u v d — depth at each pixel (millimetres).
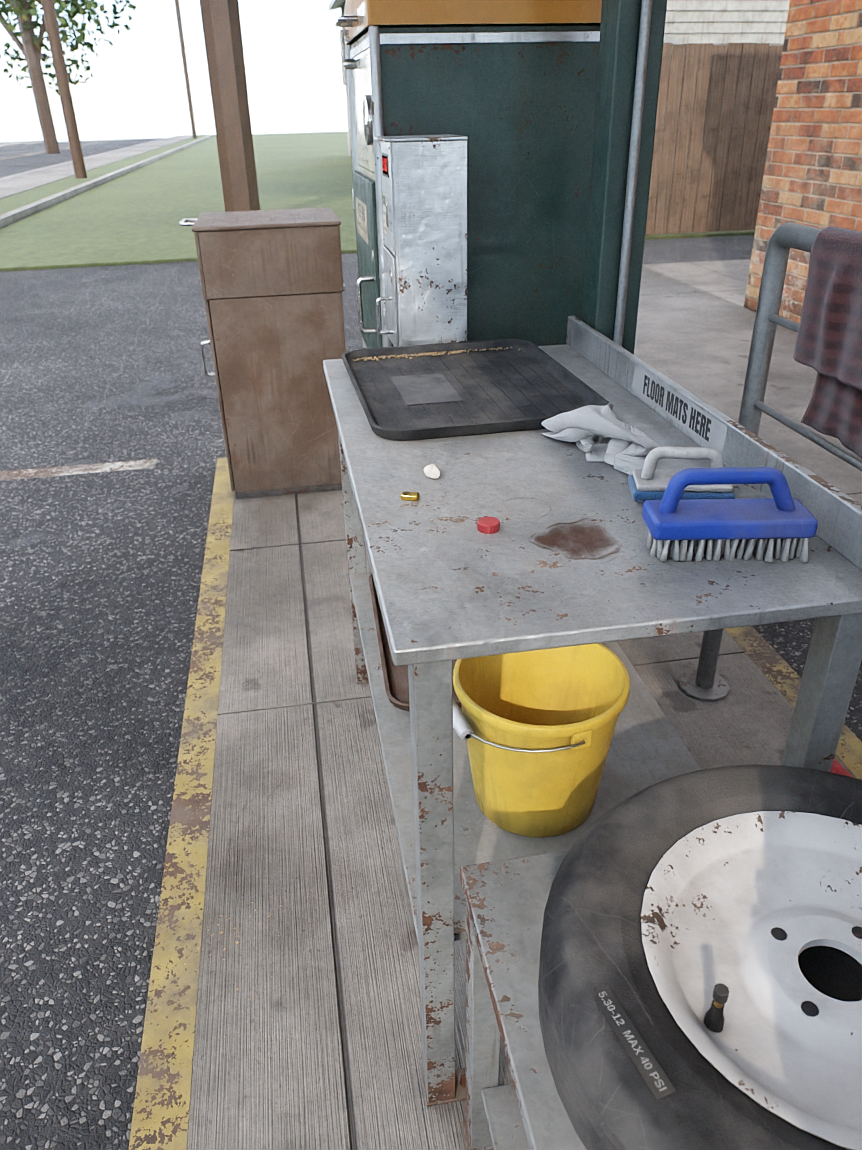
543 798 1183
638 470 1124
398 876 1569
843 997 783
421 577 930
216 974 1397
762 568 931
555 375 1590
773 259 1560
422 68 1704
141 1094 1225
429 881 981
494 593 896
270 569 2634
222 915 1501
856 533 923
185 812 1724
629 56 1483
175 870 1592
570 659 1306
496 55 1715
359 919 1487
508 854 1209
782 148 5230
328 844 1642
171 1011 1340
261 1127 1182
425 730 872
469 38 1690
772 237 1545
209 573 2619
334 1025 1314
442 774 905
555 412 1403
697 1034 635
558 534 1014
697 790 852
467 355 1738
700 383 4290
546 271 1941
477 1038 1026
